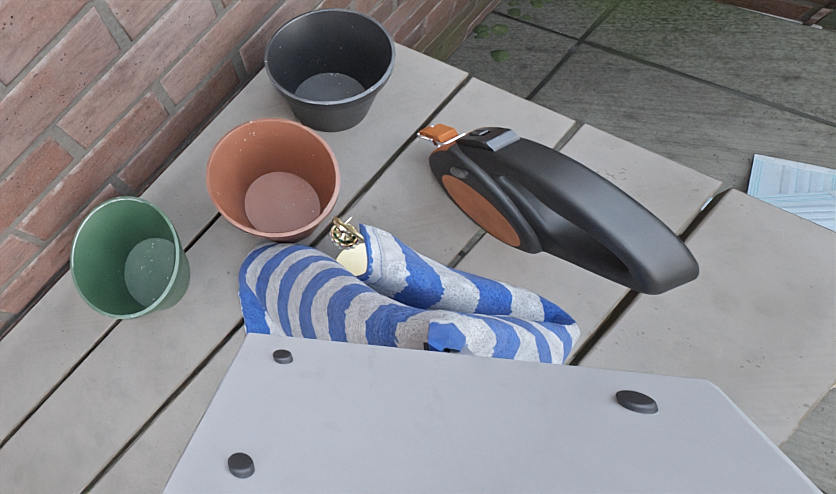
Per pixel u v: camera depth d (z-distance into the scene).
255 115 0.566
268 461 0.107
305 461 0.105
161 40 0.469
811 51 0.897
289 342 0.154
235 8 0.518
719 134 0.897
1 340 0.569
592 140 0.409
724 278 0.336
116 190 0.577
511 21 1.168
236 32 0.545
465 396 0.114
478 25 1.196
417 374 0.126
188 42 0.498
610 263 0.293
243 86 0.628
